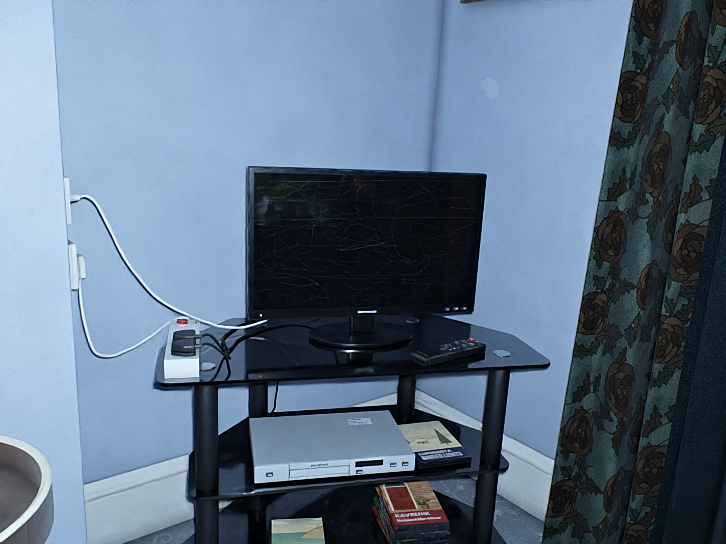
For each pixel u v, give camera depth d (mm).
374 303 1445
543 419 1793
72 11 1305
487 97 1827
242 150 1614
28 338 1093
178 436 1680
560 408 1743
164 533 1670
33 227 1059
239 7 1526
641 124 1377
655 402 1357
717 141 1237
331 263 1392
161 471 1656
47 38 1011
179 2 1435
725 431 1349
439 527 1504
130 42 1389
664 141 1256
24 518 797
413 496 1595
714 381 1285
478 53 1835
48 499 868
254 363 1293
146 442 1626
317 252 1376
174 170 1514
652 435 1378
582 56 1574
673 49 1227
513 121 1763
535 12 1668
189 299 1613
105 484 1571
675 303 1305
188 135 1517
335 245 1384
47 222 1071
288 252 1358
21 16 983
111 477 1581
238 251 1671
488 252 1888
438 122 1993
